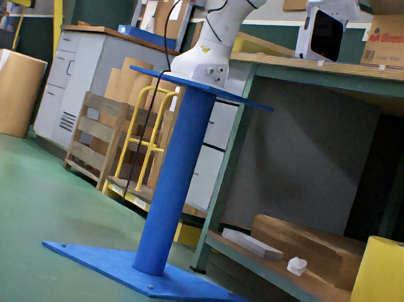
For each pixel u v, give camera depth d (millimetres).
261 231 3246
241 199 3408
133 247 3466
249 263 2997
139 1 7172
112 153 5094
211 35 2894
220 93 2759
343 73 2728
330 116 3493
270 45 4301
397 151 3770
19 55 7106
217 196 3327
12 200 3728
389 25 2868
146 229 2942
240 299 2977
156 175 4976
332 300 2517
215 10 2887
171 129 4252
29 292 2258
